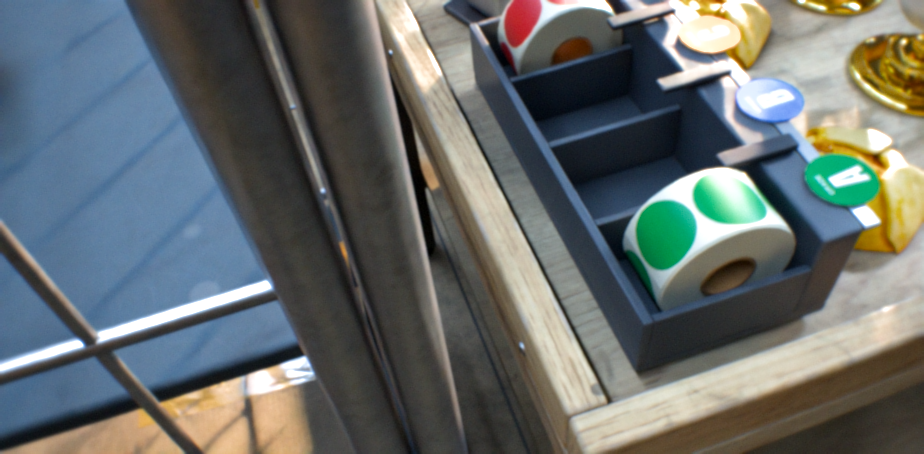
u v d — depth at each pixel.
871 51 0.480
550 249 0.415
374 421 0.268
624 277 0.339
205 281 0.298
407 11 0.500
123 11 0.426
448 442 0.301
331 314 0.214
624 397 0.356
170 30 0.136
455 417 0.293
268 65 0.155
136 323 0.206
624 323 0.348
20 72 0.400
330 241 0.199
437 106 0.438
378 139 0.171
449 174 0.424
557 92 0.448
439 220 1.562
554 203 0.401
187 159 0.344
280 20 0.144
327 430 0.976
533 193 0.442
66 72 0.395
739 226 0.315
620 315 0.350
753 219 0.318
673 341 0.343
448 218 1.248
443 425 0.288
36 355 0.202
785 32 0.513
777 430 0.349
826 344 0.320
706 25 0.413
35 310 0.297
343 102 0.158
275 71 0.159
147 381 0.272
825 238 0.318
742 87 0.379
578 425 0.307
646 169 0.428
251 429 0.987
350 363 0.235
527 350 0.352
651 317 0.325
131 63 0.394
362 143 0.168
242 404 1.011
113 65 0.394
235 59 0.145
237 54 0.145
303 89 0.157
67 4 0.438
